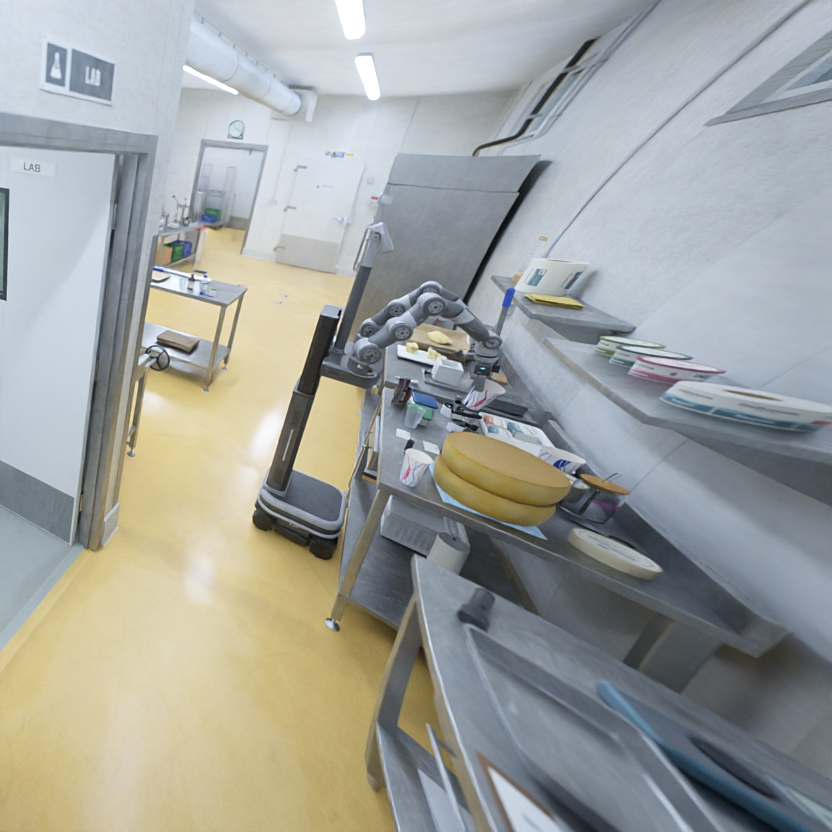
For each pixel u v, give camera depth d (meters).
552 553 1.735
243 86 5.267
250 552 2.605
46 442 2.382
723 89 3.028
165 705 1.873
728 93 2.970
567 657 1.370
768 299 2.039
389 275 5.146
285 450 2.614
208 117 9.869
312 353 2.409
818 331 1.889
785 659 1.703
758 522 1.779
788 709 1.700
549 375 2.784
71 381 2.186
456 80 6.645
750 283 2.117
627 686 1.360
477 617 1.338
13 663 1.949
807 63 2.813
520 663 1.280
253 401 4.185
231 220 13.611
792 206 2.213
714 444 1.655
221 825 1.656
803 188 2.237
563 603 2.254
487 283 4.500
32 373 2.297
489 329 2.208
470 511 1.841
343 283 8.698
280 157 9.351
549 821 1.089
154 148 1.771
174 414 3.836
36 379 2.295
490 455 1.848
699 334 2.136
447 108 7.907
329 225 9.123
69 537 2.490
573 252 3.170
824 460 1.557
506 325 3.626
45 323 2.166
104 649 2.035
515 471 1.776
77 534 2.592
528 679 1.281
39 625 2.102
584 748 1.210
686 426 1.599
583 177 3.644
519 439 2.381
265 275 8.675
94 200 1.858
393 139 8.340
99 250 1.910
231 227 13.680
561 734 1.214
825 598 1.663
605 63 4.787
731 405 1.654
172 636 2.119
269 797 1.726
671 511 1.953
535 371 2.939
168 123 1.821
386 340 2.119
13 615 2.133
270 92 6.078
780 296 2.020
